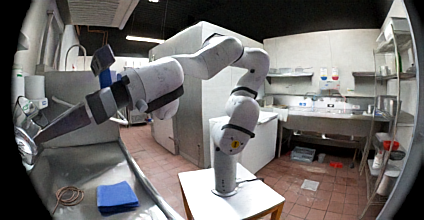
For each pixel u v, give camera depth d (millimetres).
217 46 418
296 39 2829
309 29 2603
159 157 2532
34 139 79
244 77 552
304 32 2687
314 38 2555
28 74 339
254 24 3516
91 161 590
